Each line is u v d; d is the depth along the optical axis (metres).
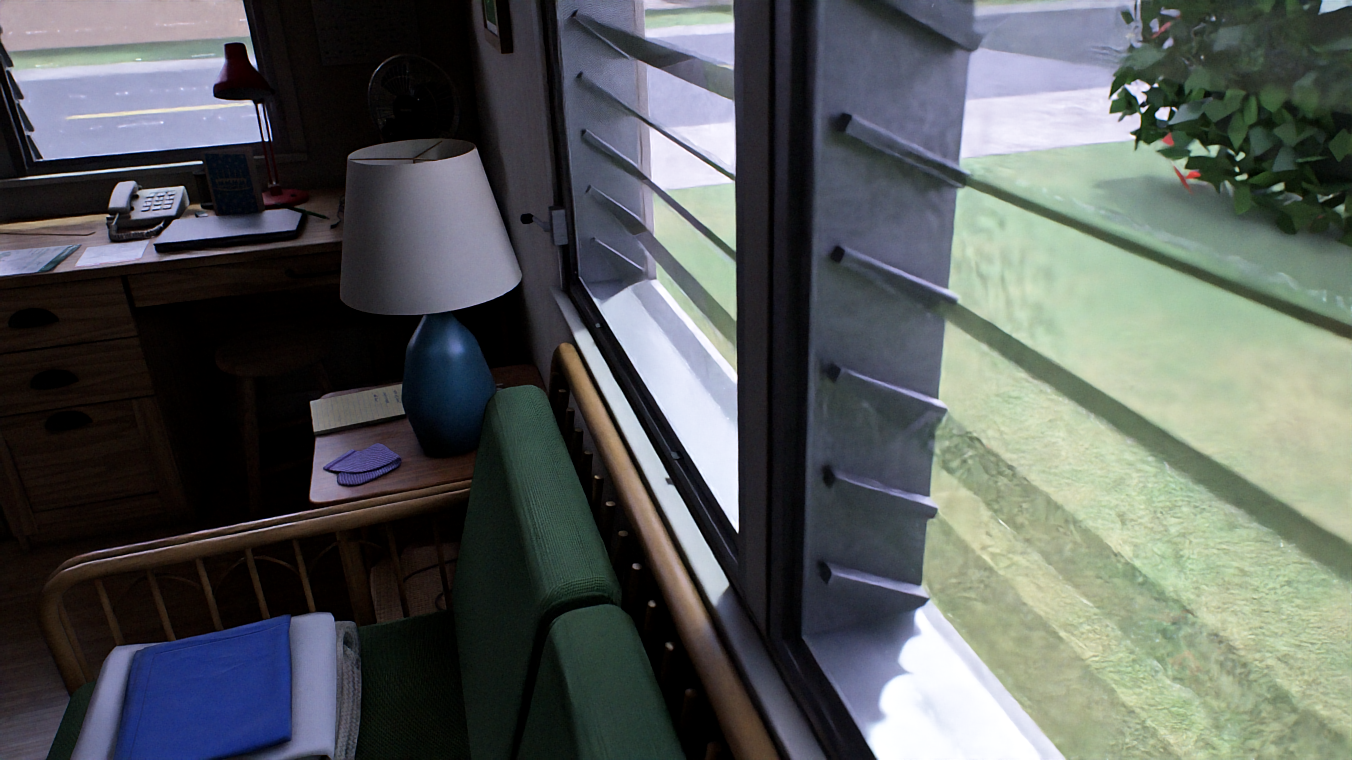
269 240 2.360
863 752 0.661
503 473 1.225
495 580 1.192
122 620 2.199
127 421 2.381
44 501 2.412
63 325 2.250
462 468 1.622
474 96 2.878
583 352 1.379
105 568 1.374
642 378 1.196
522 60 1.734
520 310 2.514
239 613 2.207
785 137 0.609
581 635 0.899
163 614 1.450
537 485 1.148
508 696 1.050
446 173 1.440
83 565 1.373
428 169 1.425
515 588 1.079
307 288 2.919
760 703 0.748
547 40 1.445
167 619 1.457
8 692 1.998
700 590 0.887
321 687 1.208
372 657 1.439
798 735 0.710
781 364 0.679
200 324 2.874
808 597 0.735
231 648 1.258
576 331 1.452
